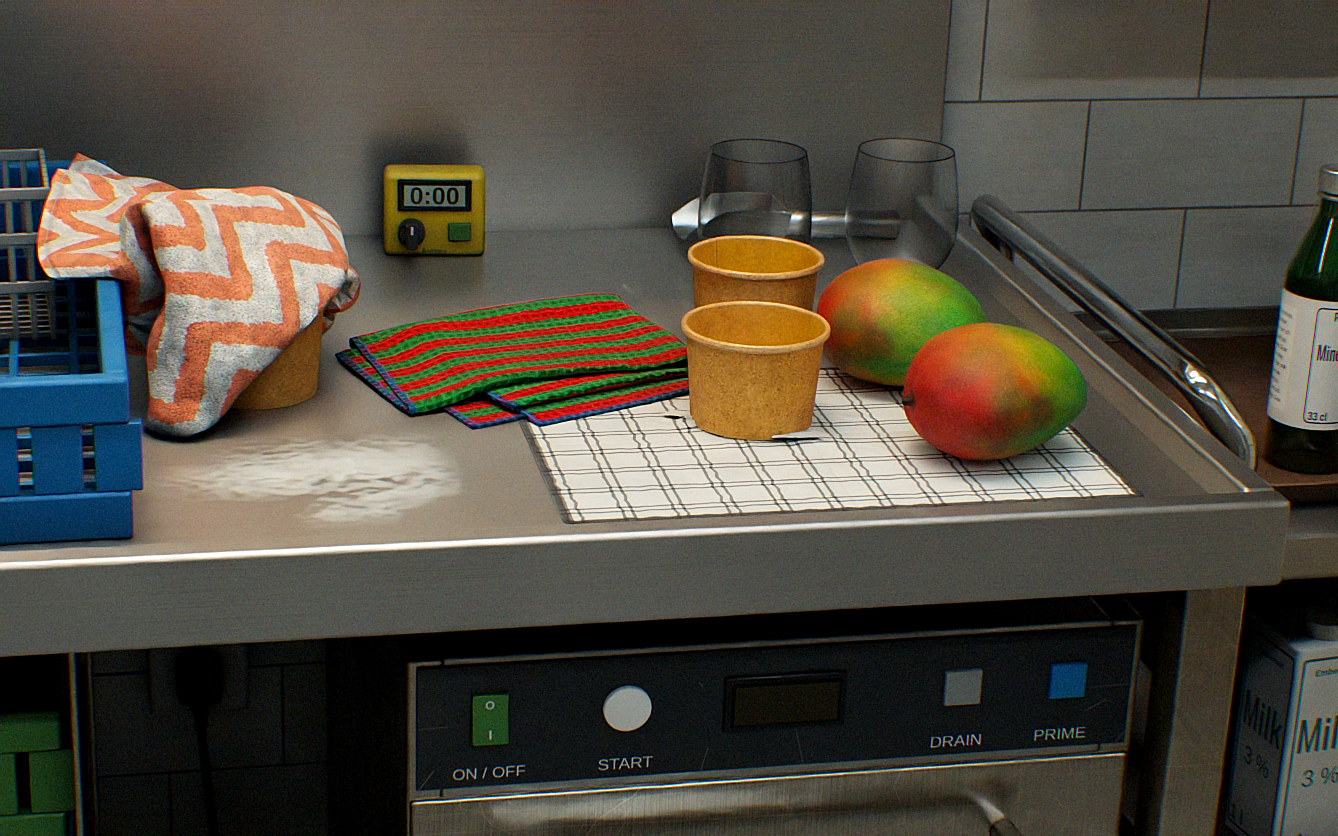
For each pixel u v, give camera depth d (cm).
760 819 160.0
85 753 193.3
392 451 162.0
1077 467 163.5
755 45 209.2
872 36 211.0
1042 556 151.2
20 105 198.5
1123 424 171.6
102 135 200.7
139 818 224.8
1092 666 161.3
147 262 162.5
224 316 161.4
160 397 161.6
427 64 204.1
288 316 164.0
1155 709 162.7
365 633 143.8
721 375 164.3
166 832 225.8
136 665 219.6
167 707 217.0
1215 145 223.4
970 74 216.3
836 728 159.0
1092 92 219.2
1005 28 215.5
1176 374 172.0
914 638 158.0
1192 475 162.5
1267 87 222.5
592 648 154.1
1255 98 222.6
